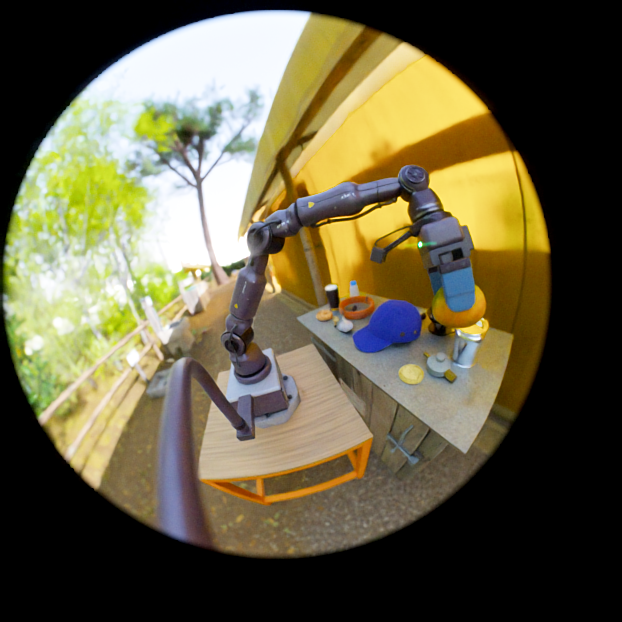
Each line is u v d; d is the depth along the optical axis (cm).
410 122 42.5
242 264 1373.8
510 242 24.8
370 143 70.7
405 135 49.3
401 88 32.9
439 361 28.1
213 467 29.0
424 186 15.0
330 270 179.0
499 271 32.4
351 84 67.9
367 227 106.7
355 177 95.8
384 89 40.0
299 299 320.6
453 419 16.0
